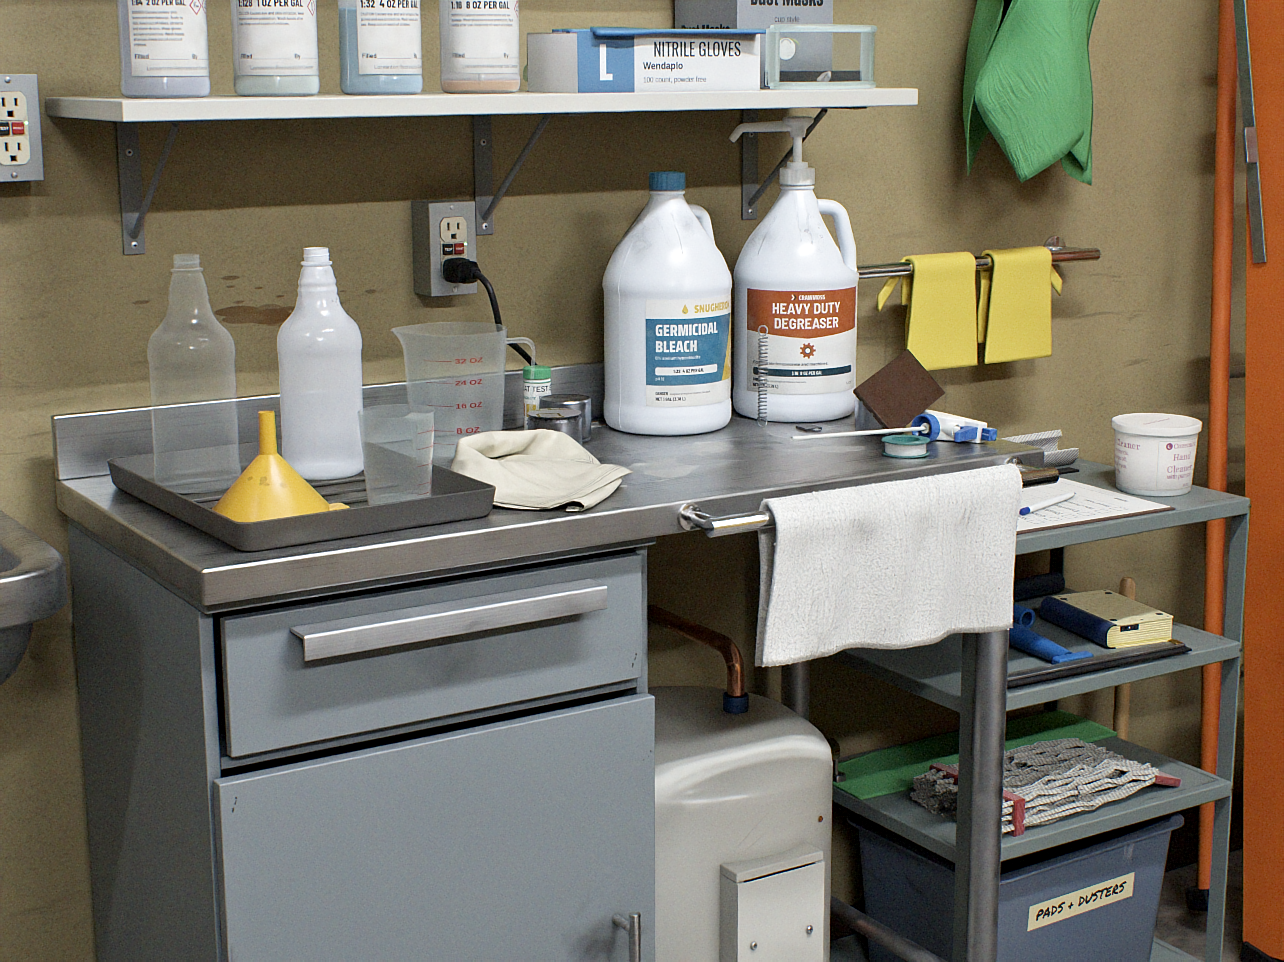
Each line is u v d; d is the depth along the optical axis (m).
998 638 2.286
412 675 1.884
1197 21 2.943
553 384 2.395
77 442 2.095
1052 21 2.550
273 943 1.853
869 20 2.621
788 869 2.304
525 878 1.993
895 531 2.035
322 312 2.026
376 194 2.289
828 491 2.011
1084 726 2.915
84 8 2.075
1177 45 2.930
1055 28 2.550
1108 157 2.896
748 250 2.399
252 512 1.834
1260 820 2.853
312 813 1.851
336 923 1.886
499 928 1.987
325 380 2.024
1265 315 2.794
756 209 2.573
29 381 2.113
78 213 2.109
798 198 2.389
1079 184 2.875
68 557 2.170
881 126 2.663
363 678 1.856
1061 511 2.534
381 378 2.334
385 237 2.304
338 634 1.796
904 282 2.649
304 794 1.843
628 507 1.956
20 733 2.177
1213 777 2.721
